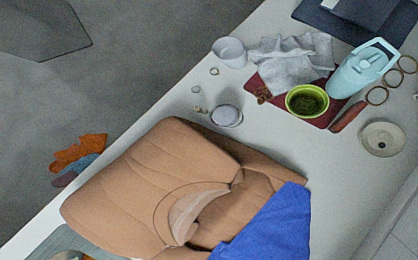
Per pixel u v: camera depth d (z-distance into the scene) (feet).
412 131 2.143
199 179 1.754
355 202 1.984
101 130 4.798
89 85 4.964
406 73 2.231
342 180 2.013
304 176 1.999
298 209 1.905
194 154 1.717
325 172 2.017
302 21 2.243
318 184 1.993
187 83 2.094
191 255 1.729
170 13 5.415
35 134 4.699
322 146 2.060
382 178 2.039
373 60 1.425
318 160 2.034
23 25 4.003
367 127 2.076
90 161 4.554
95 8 5.319
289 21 2.284
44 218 1.807
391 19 2.230
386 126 2.104
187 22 5.399
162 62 5.169
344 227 1.938
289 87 2.133
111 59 5.107
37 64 4.980
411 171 2.068
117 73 5.055
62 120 4.787
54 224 1.804
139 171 1.624
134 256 1.581
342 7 2.135
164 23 5.356
